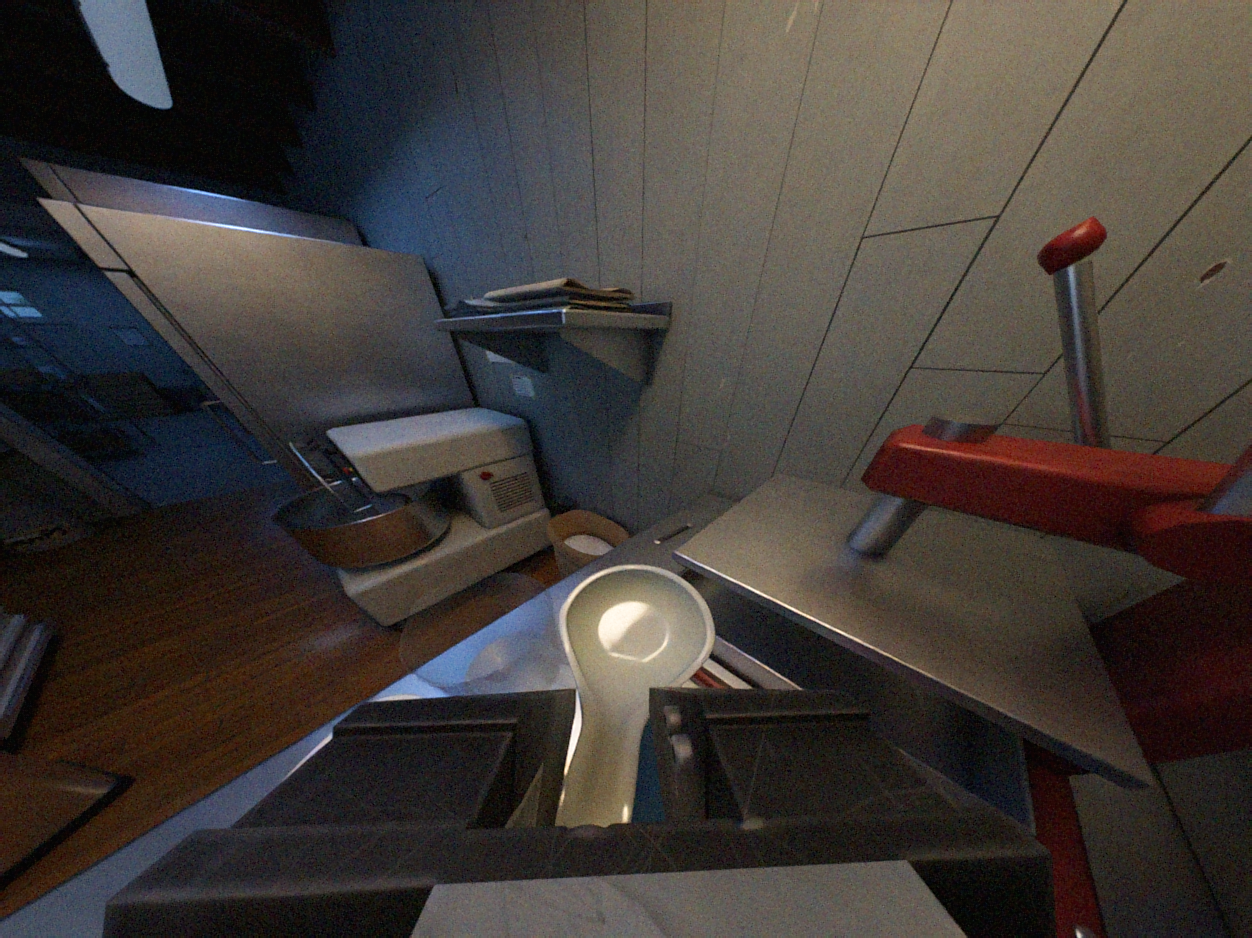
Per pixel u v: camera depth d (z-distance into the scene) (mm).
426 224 1120
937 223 396
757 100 443
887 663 230
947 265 408
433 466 1071
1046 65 306
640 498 1121
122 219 769
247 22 986
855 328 500
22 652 1064
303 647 1212
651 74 504
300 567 1635
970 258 393
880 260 444
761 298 563
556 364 1043
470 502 1319
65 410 2781
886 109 378
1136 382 362
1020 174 343
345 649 1205
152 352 4782
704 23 438
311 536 961
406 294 1208
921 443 244
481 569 1420
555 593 520
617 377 892
